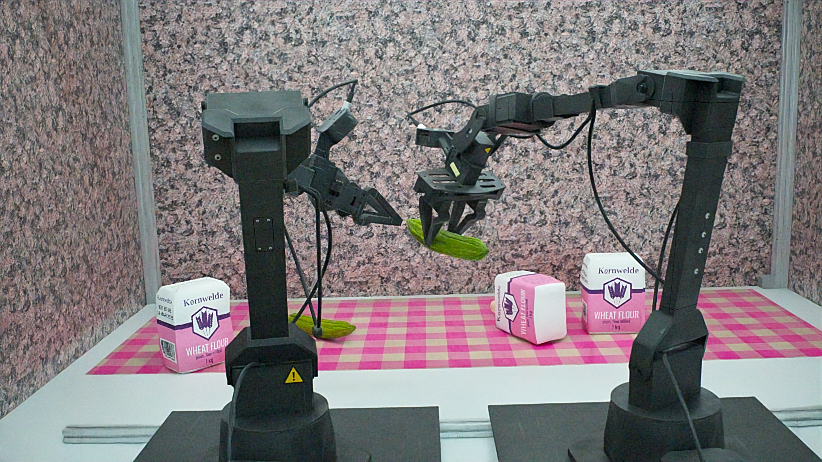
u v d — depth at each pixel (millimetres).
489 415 1053
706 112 760
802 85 1637
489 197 1148
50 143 1317
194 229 1757
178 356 1292
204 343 1317
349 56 1683
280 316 813
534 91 1692
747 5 1653
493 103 997
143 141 1691
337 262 1767
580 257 1759
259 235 742
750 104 1692
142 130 1687
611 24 1664
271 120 693
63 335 1347
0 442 1054
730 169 1719
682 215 805
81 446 1039
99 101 1525
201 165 1730
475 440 1032
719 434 848
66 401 1199
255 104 717
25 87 1234
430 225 1143
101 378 1297
